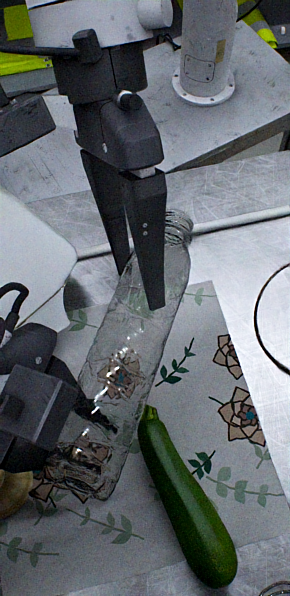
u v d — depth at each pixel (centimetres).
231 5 83.5
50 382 31.7
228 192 74.3
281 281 68.1
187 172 75.9
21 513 56.1
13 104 30.8
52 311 60.4
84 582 53.2
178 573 53.5
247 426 59.9
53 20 29.1
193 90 98.2
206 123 97.6
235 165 76.4
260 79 102.6
